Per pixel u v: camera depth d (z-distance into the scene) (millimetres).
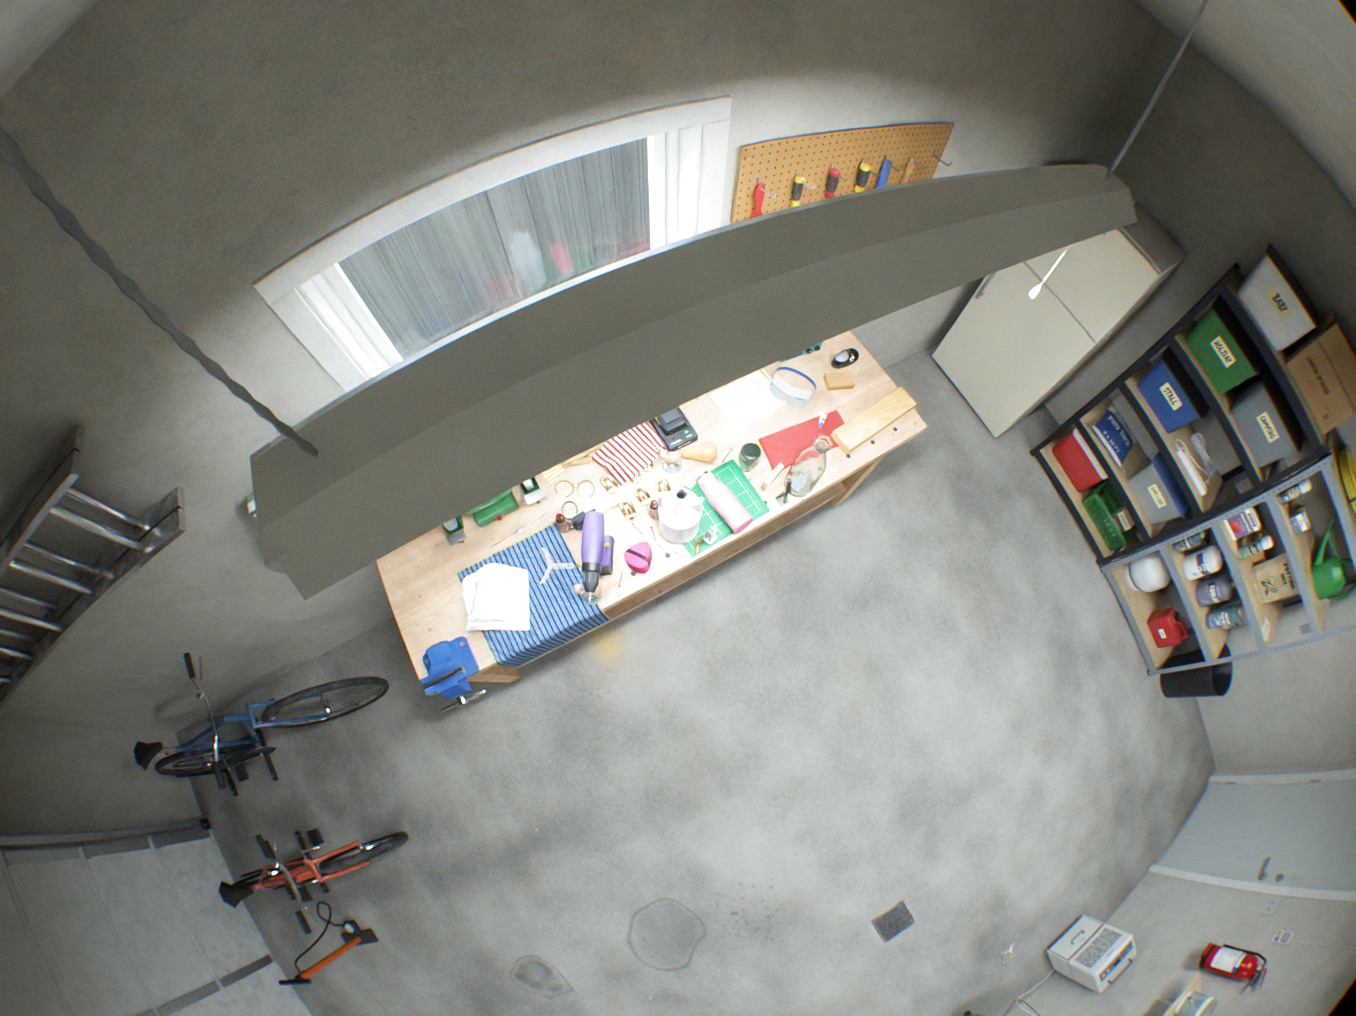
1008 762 2032
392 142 619
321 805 1999
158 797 1606
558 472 1664
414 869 1906
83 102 185
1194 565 1672
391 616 2375
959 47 818
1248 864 825
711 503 1593
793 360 1830
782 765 2121
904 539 2500
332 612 1975
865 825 1983
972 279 387
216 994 955
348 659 2304
